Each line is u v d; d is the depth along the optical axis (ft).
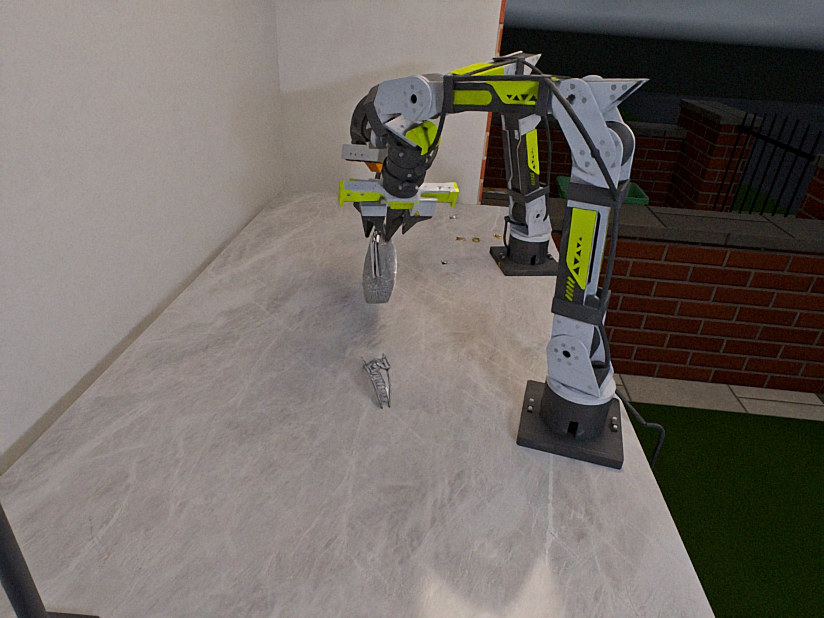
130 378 2.733
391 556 1.948
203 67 3.876
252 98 4.847
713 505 5.645
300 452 2.363
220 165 4.306
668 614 1.831
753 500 5.745
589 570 1.954
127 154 3.069
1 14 2.169
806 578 4.973
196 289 3.591
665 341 7.296
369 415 2.605
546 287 3.972
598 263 2.338
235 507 2.089
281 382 2.783
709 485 5.887
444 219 5.118
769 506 5.688
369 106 2.443
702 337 7.225
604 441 2.481
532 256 4.203
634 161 13.009
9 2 2.202
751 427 6.798
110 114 2.889
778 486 5.947
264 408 2.600
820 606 4.742
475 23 5.151
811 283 6.755
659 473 5.990
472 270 4.148
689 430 6.664
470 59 5.301
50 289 2.568
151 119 3.278
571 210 2.128
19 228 2.350
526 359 3.121
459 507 2.159
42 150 2.440
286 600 1.782
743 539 5.297
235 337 3.120
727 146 11.148
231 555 1.911
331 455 2.359
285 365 2.914
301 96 5.583
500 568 1.936
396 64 5.372
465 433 2.539
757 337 7.164
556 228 6.592
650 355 7.416
